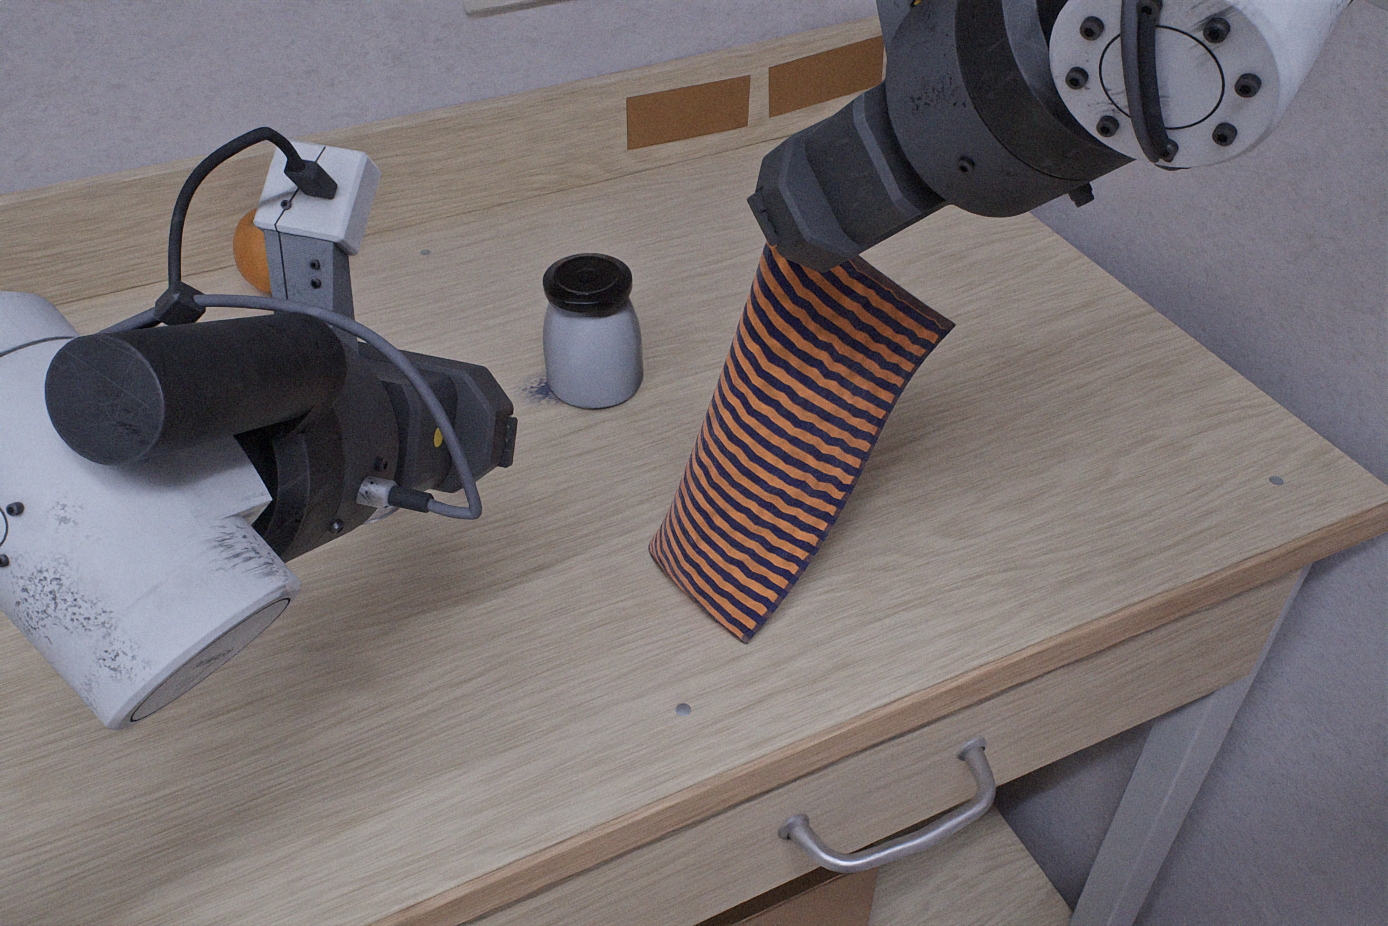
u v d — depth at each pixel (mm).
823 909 1149
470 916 606
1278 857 1069
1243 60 312
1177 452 818
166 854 606
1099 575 737
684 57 1059
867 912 1200
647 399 862
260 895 590
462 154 1008
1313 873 1035
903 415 847
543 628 708
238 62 906
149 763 645
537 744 650
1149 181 960
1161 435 830
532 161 1040
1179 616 747
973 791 810
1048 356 895
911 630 706
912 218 509
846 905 1167
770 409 630
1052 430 835
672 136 1084
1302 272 854
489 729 657
